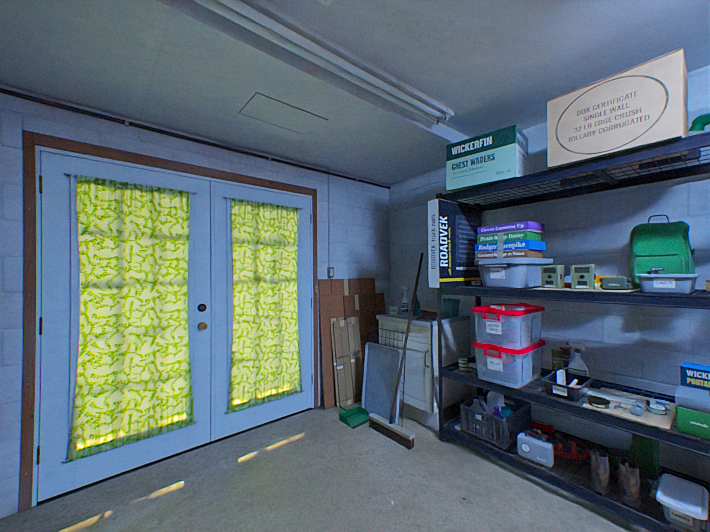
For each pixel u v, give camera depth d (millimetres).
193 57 1542
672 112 1458
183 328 2308
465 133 2622
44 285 1870
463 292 2288
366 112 2064
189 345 2340
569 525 1641
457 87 1973
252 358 2643
